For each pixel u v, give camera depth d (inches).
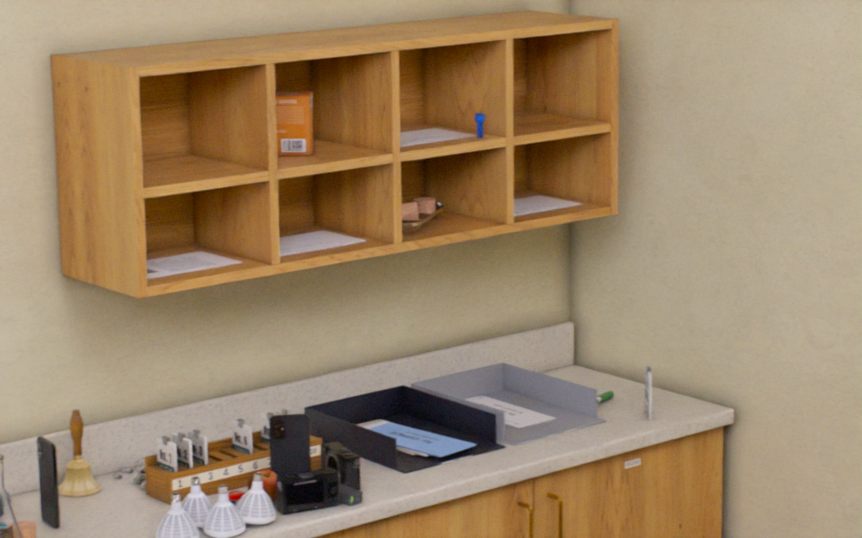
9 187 157.80
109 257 155.83
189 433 160.73
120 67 150.74
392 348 183.65
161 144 165.19
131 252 153.33
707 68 178.64
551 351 193.37
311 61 172.68
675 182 183.49
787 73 171.97
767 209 175.79
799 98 171.39
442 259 185.62
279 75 171.19
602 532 174.52
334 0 173.84
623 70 186.36
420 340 185.51
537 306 193.71
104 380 165.71
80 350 163.91
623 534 176.15
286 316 175.89
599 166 182.49
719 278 181.15
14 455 159.76
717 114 178.54
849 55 166.81
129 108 150.62
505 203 174.72
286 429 157.89
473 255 187.82
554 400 181.97
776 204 174.95
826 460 174.87
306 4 172.14
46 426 163.08
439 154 169.24
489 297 189.82
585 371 193.24
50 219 160.42
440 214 179.46
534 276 192.88
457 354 186.22
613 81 179.90
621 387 187.83
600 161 182.30
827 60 168.59
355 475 160.04
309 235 170.71
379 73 166.04
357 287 180.14
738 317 180.12
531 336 191.50
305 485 155.29
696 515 181.51
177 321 169.14
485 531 166.16
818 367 174.05
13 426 161.25
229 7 167.51
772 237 175.83
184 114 166.08
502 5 185.32
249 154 160.70
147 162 163.35
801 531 178.18
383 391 178.42
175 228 167.24
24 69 157.03
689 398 184.13
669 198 184.33
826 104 169.32
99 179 155.29
